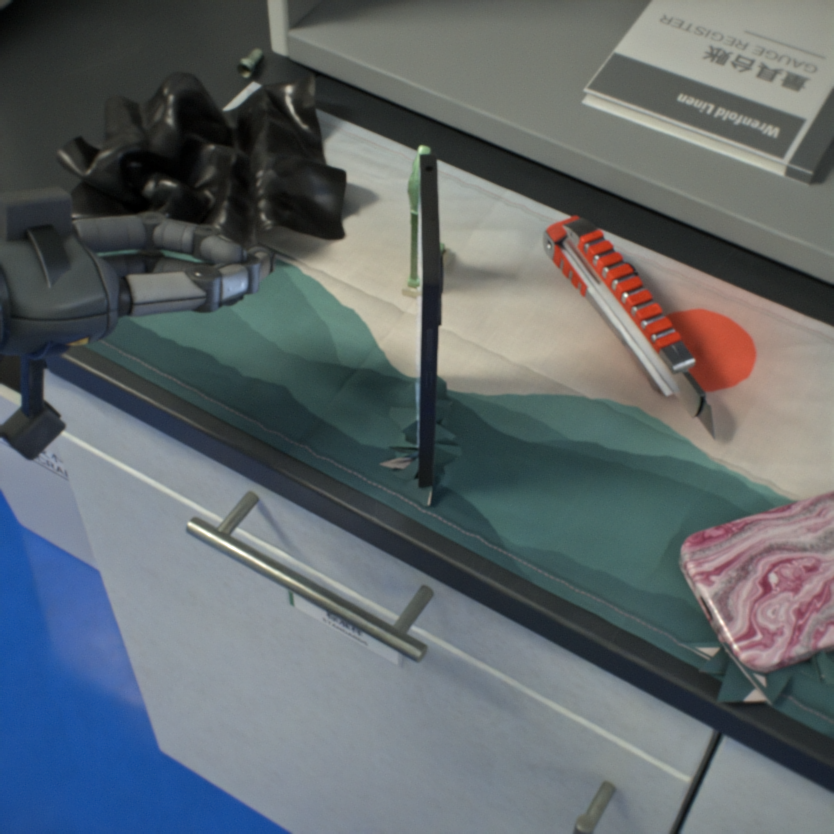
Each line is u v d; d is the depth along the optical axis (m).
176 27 0.932
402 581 0.821
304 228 0.790
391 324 0.768
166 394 0.736
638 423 0.726
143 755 1.506
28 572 1.647
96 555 1.085
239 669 1.088
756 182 0.800
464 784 0.997
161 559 1.013
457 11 0.897
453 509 0.692
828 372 0.750
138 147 0.783
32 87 0.892
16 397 1.355
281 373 0.745
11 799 1.473
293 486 0.709
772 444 0.719
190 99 0.810
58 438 0.958
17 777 1.489
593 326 0.769
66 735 1.519
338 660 0.962
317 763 1.146
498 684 0.848
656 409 0.733
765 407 0.734
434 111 0.858
